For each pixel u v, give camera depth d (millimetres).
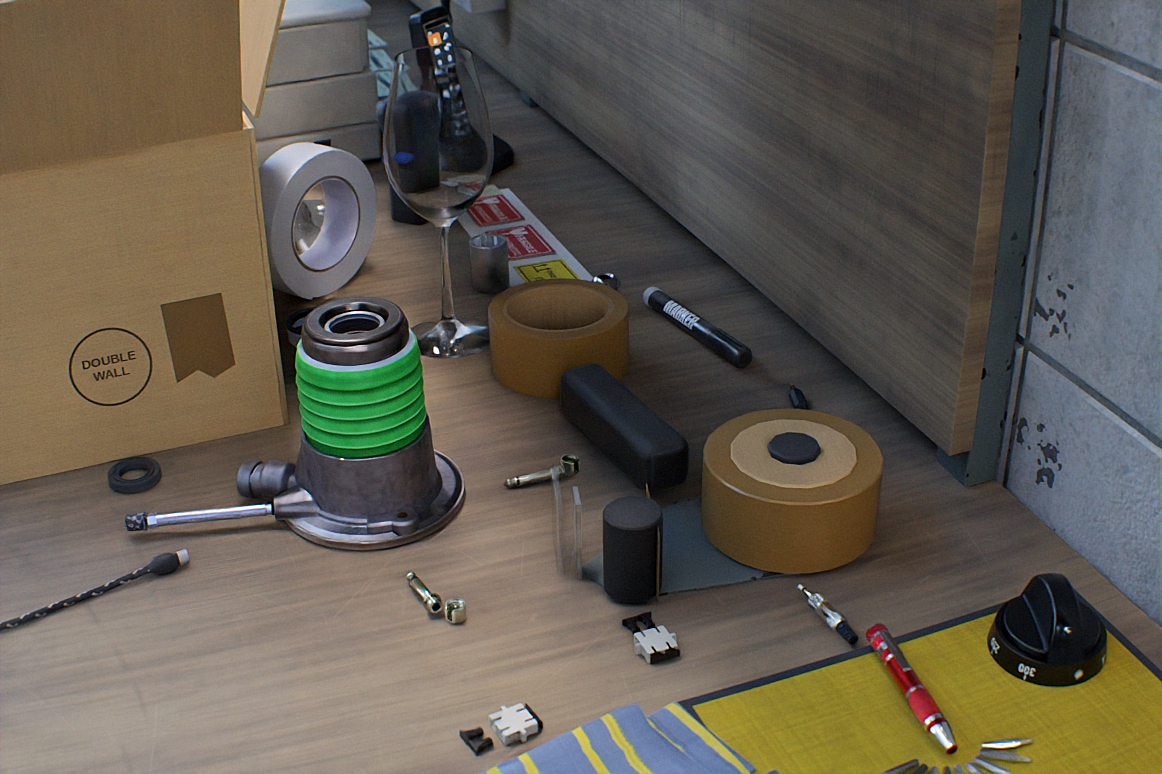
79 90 785
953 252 815
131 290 879
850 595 787
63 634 758
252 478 866
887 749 666
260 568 818
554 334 980
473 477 906
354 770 667
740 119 1055
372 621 773
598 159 1445
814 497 782
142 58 787
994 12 726
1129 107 703
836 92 910
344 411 812
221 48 805
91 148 821
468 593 796
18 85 763
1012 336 838
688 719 686
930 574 801
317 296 1151
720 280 1172
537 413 979
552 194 1356
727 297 1142
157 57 791
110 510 873
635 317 1112
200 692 717
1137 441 749
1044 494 846
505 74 1615
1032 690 699
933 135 810
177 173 858
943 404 857
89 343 883
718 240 1137
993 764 647
